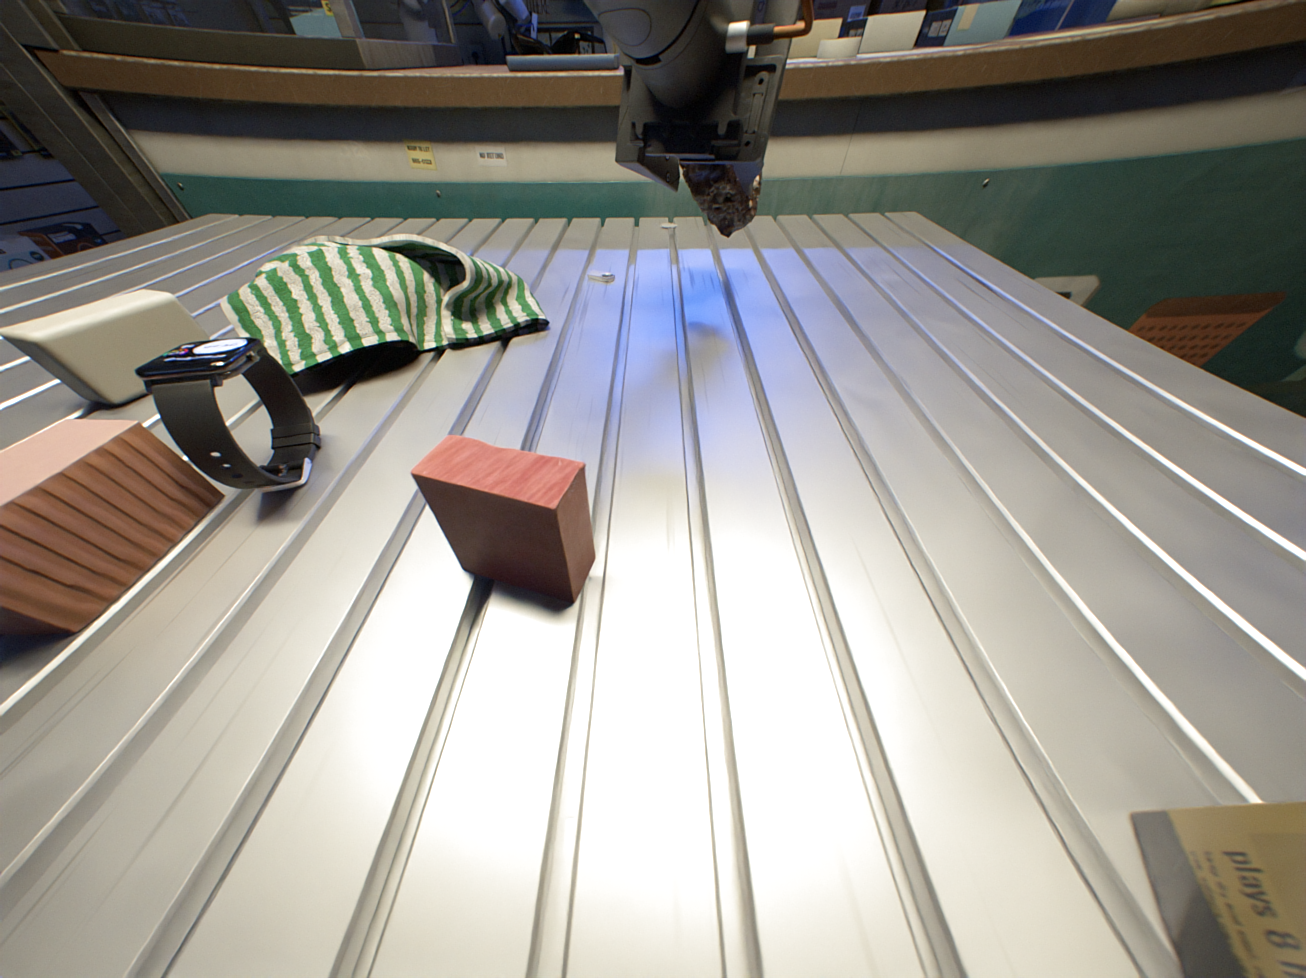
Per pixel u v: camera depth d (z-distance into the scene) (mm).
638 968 112
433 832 132
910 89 568
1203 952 111
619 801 136
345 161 676
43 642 180
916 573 207
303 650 173
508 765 143
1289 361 830
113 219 749
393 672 166
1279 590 186
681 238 558
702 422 276
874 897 121
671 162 352
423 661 169
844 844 128
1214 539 204
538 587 185
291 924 120
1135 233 687
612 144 637
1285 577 190
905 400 301
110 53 635
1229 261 714
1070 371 308
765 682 161
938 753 144
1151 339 805
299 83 602
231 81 608
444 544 210
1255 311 768
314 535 216
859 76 561
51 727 158
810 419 276
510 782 140
